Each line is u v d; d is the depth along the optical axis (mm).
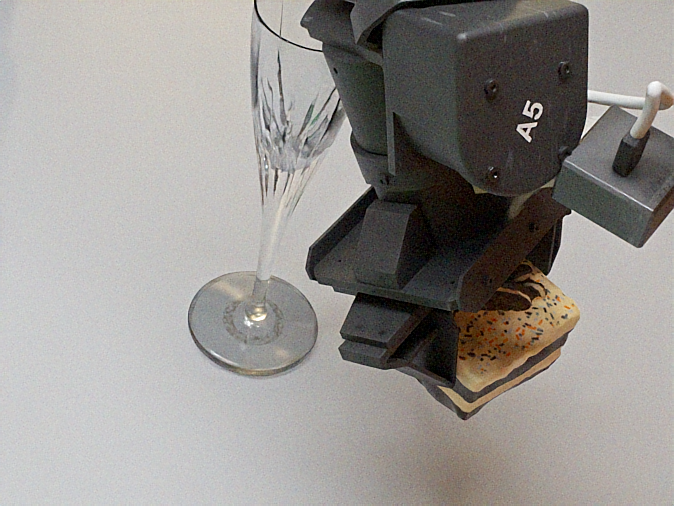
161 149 909
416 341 620
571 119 539
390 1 534
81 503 726
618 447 811
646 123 518
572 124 540
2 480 726
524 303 659
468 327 654
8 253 828
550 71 526
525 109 526
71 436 752
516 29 511
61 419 758
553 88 530
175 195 884
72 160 888
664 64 1064
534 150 535
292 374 805
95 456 746
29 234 841
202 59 975
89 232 850
